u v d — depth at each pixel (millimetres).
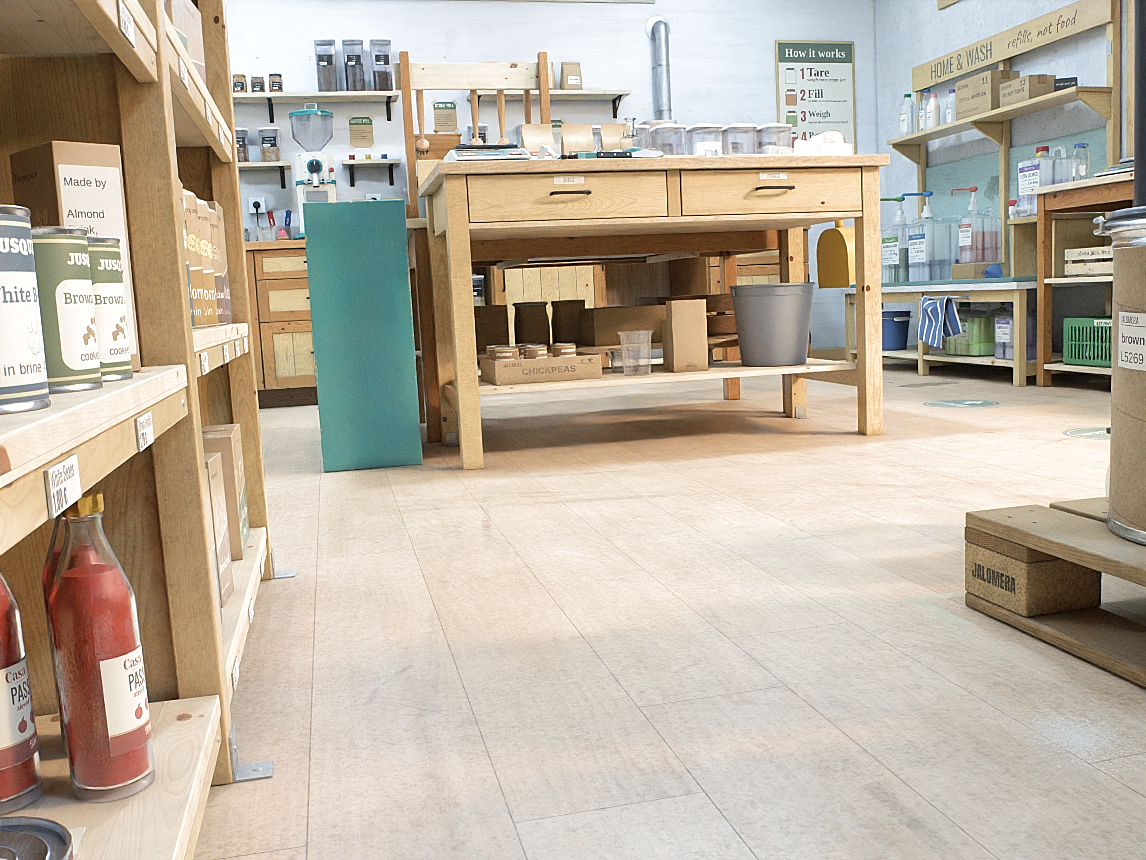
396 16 5819
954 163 5763
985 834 906
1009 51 5144
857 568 1785
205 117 1398
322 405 3101
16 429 464
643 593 1702
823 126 6483
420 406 4285
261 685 1364
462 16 5903
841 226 3534
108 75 984
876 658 1352
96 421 618
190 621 1049
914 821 935
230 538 1634
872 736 1118
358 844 945
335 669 1412
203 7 1762
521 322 4059
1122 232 1285
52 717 1017
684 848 912
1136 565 1203
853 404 4211
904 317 5729
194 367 1052
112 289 789
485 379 3358
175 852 750
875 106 6560
